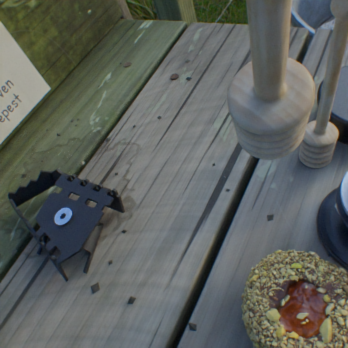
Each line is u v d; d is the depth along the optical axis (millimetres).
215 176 212
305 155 192
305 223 177
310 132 181
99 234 207
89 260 196
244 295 140
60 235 187
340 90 193
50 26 297
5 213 243
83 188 204
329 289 129
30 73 291
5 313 194
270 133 70
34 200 242
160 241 194
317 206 181
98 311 179
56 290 194
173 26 338
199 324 161
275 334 124
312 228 174
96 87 309
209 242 186
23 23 273
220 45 296
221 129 235
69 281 195
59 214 195
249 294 138
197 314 164
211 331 158
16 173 266
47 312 187
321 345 117
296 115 68
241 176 207
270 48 50
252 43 51
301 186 191
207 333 158
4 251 221
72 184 209
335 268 135
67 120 290
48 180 232
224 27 312
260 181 200
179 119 253
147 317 170
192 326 159
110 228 210
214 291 169
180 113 257
